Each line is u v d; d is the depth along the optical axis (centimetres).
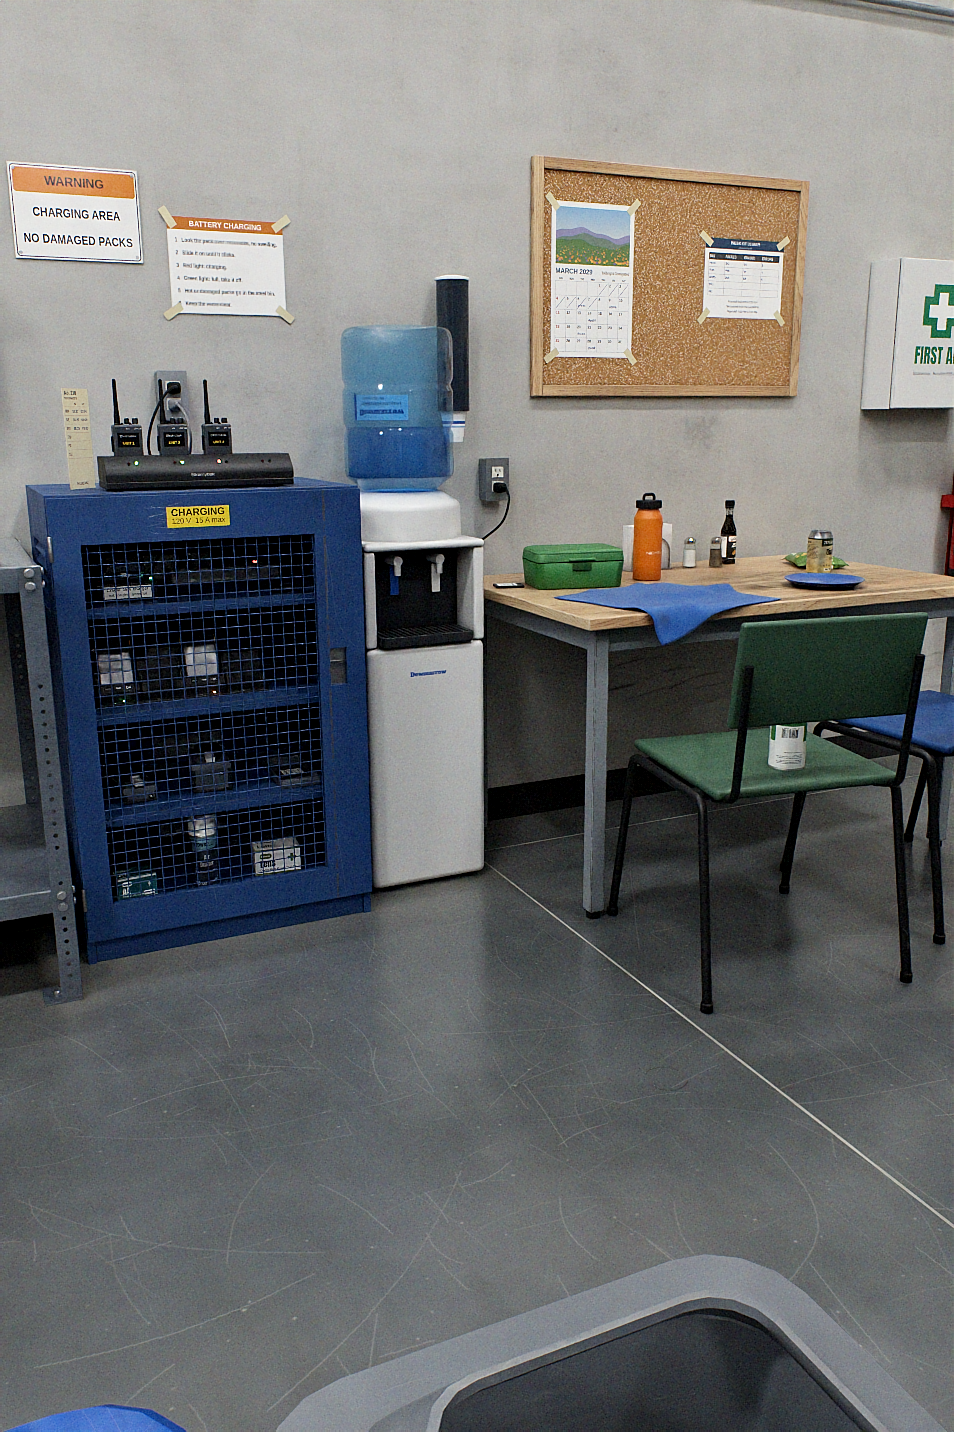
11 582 217.9
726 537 342.3
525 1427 58.2
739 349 345.4
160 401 246.9
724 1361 61.7
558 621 266.6
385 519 275.5
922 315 355.0
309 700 268.3
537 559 294.3
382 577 285.8
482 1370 50.9
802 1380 57.9
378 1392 55.1
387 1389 55.2
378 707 280.9
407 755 287.0
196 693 252.0
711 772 240.3
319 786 275.3
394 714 283.1
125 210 268.7
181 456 248.4
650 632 267.1
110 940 258.0
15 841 261.1
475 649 288.4
